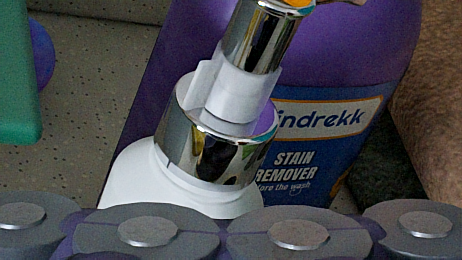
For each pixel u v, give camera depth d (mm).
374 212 160
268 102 268
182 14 322
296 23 241
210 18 312
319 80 324
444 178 371
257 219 155
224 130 253
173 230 149
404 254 149
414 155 391
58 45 461
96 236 148
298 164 349
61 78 444
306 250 146
